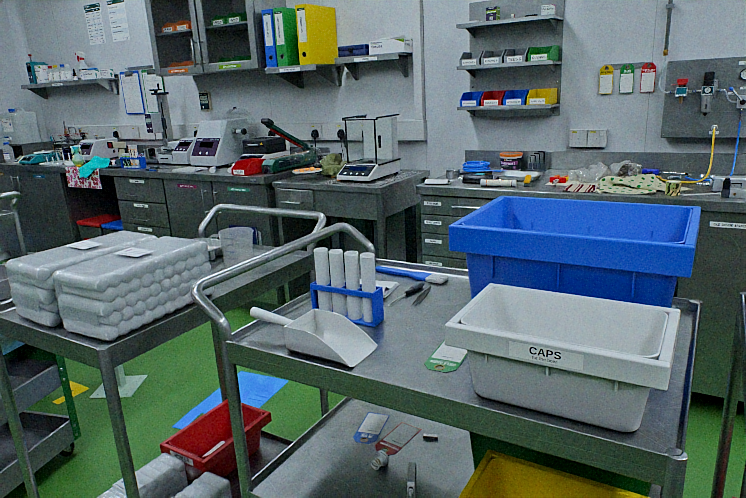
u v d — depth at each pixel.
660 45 2.527
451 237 1.050
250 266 1.235
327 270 1.200
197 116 4.163
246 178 3.172
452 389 0.907
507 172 2.708
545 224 1.232
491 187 2.457
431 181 2.599
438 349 1.042
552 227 1.225
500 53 2.886
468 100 2.874
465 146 3.137
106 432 2.351
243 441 1.151
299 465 1.281
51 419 2.223
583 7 2.647
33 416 2.247
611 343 0.891
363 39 3.288
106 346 1.088
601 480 1.051
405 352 1.040
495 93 2.954
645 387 0.735
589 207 1.178
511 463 1.059
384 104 3.330
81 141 4.423
